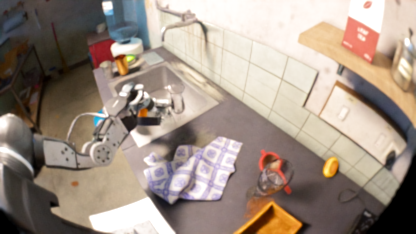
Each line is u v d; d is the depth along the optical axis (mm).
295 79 489
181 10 915
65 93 2083
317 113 454
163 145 571
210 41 792
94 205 876
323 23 333
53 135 1415
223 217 343
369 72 150
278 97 572
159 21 1170
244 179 445
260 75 614
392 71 124
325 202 289
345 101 319
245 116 677
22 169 120
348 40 198
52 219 101
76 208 792
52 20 2059
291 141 543
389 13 150
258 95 656
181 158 501
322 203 292
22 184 90
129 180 1143
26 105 1518
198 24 818
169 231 517
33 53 2003
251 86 674
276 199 364
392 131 156
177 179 415
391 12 141
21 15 1443
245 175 457
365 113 260
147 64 1056
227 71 768
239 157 518
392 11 136
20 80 1818
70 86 2233
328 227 191
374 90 252
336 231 150
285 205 338
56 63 2406
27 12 1638
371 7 131
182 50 1043
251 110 703
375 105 243
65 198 835
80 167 259
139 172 474
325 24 327
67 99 1972
